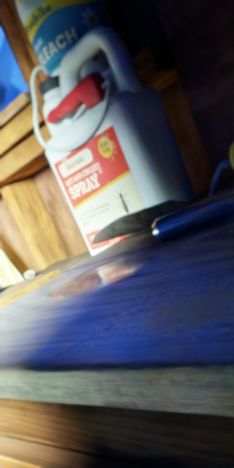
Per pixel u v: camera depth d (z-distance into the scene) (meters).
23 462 0.256
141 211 0.414
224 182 0.649
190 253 0.267
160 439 0.187
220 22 0.599
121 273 0.303
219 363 0.117
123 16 0.779
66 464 0.232
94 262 0.424
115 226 0.446
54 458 0.244
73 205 0.715
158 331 0.158
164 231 0.347
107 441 0.218
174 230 0.345
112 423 0.206
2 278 1.159
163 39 0.755
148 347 0.149
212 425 0.161
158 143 0.608
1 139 1.010
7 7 0.816
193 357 0.126
